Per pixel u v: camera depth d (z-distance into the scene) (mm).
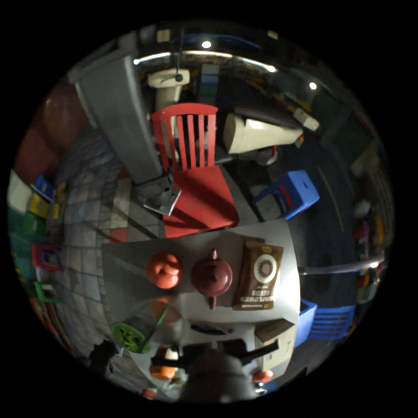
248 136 768
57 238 813
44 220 885
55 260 722
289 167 1429
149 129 118
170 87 406
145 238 990
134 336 122
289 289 257
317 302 728
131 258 278
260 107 610
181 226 614
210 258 241
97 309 650
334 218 1177
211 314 236
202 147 653
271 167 1381
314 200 608
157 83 357
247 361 57
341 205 1303
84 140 1640
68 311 465
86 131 1836
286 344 126
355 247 974
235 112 643
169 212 318
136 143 113
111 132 83
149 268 212
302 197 605
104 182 1191
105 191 1145
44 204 838
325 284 809
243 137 785
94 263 848
